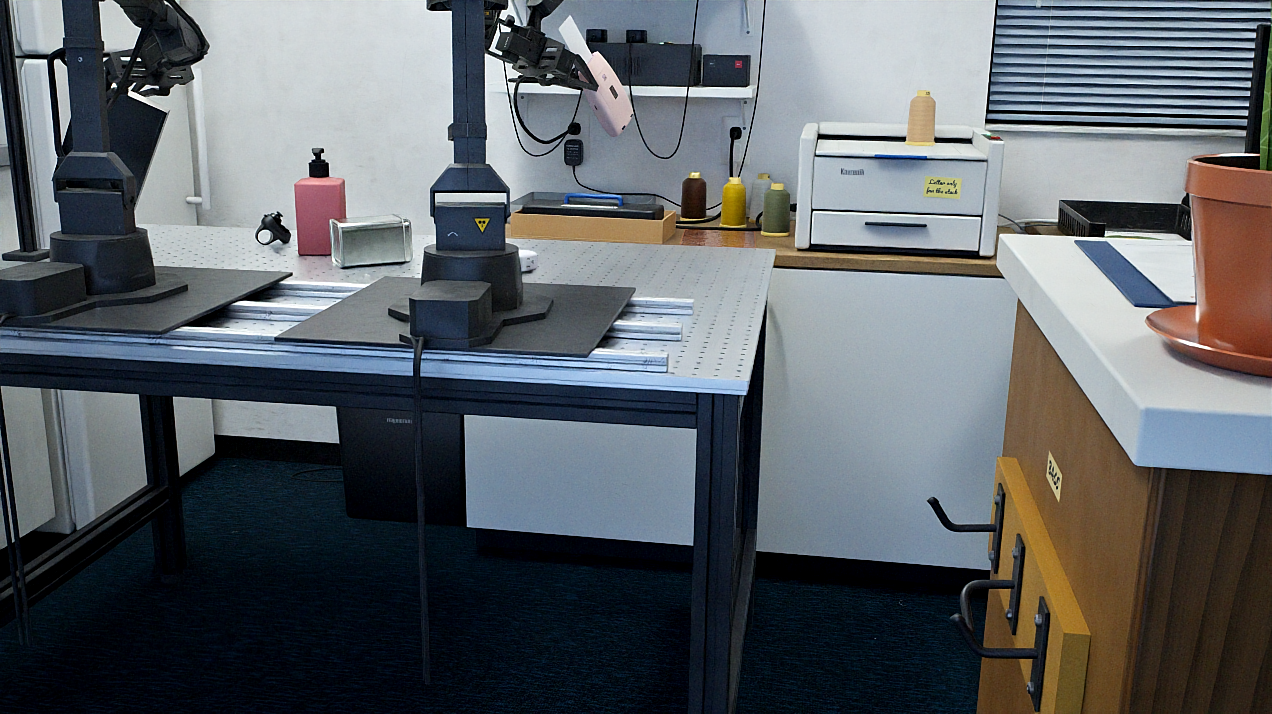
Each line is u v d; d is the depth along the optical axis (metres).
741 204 2.682
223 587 2.522
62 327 1.463
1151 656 0.703
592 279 1.917
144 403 2.433
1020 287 1.063
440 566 2.636
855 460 2.473
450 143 2.963
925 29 2.713
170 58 1.847
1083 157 2.726
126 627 2.348
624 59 2.659
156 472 2.480
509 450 2.597
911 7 2.706
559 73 1.884
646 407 1.416
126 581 2.543
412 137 2.976
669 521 2.577
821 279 2.390
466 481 2.633
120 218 1.608
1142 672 0.707
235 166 3.073
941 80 2.735
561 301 1.634
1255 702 0.700
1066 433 0.929
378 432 2.813
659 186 2.904
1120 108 2.721
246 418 3.252
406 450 2.814
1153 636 0.700
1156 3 2.653
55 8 2.435
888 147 2.454
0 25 1.914
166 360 1.473
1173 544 0.684
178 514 2.522
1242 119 2.686
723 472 1.410
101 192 1.601
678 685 2.168
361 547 2.727
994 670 1.212
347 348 1.446
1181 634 0.697
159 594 2.486
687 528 2.574
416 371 1.342
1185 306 0.816
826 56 2.763
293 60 2.977
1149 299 0.898
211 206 3.112
